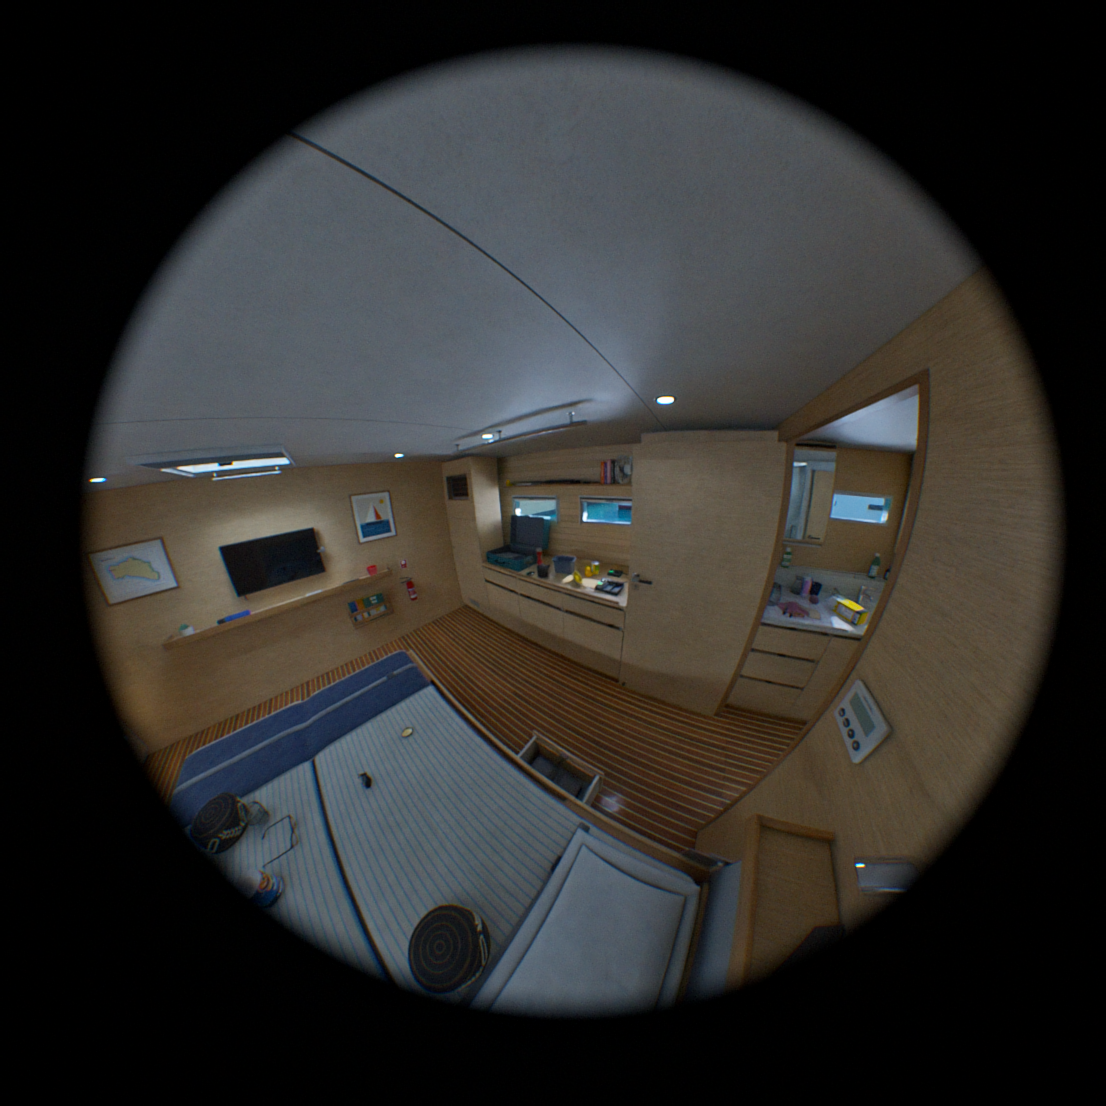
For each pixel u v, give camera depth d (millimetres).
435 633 2215
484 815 459
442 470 2383
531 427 1200
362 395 485
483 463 2162
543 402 799
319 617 1391
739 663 1098
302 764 422
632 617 1414
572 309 301
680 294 246
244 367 190
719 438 1041
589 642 1693
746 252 147
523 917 195
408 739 686
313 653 1312
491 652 1998
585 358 478
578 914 186
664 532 1185
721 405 740
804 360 334
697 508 1061
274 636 1053
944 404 111
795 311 214
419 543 2260
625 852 359
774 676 1033
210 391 184
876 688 193
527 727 1254
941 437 125
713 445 948
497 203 114
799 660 940
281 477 1094
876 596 935
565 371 548
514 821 451
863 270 100
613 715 1339
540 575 1902
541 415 975
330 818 303
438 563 2486
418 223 115
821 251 106
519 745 1120
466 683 1598
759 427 969
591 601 1604
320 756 485
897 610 197
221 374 169
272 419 417
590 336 384
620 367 522
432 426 954
